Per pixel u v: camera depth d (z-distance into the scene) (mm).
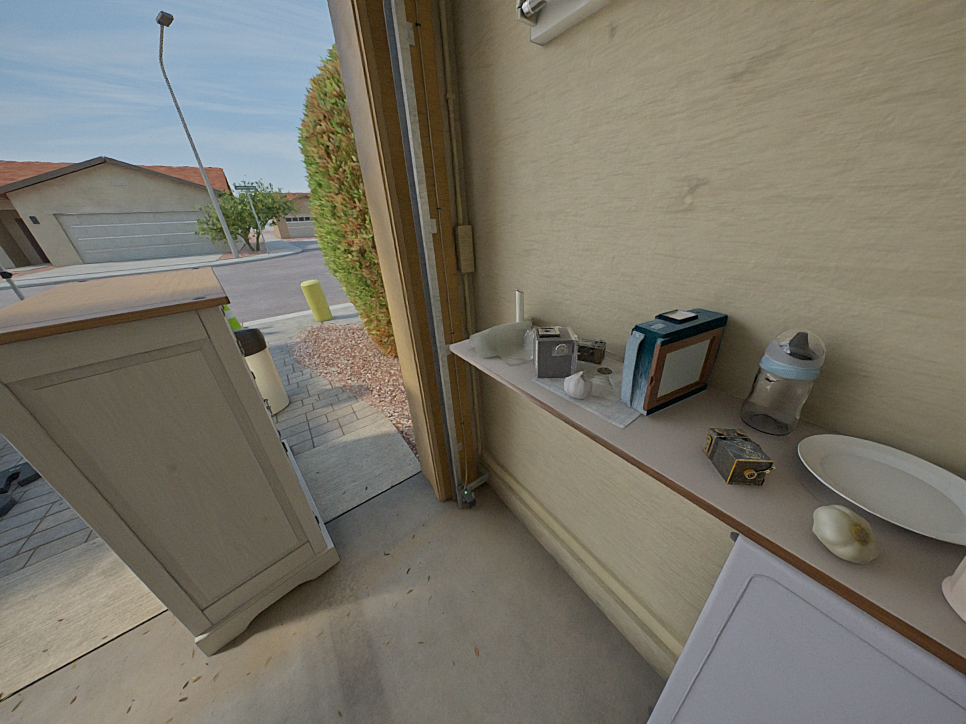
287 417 2141
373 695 865
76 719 851
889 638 402
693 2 437
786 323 456
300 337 3637
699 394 547
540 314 892
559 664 905
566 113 644
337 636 993
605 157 604
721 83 438
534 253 840
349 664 928
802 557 291
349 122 1996
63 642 1015
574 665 901
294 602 1088
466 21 796
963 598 245
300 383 2595
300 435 1951
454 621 1014
